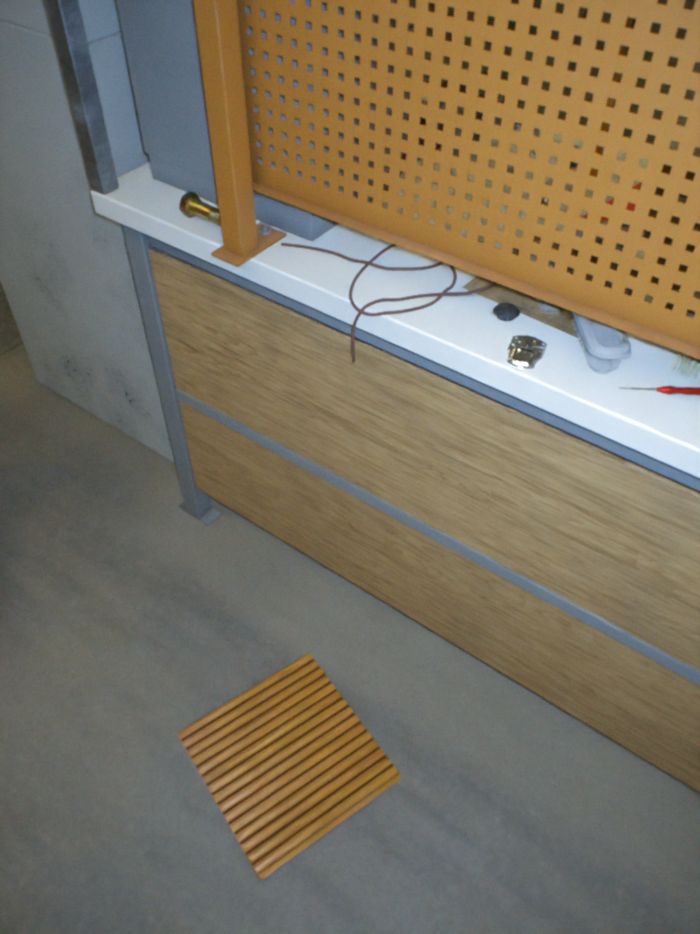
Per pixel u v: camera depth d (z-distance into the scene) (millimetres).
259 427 1600
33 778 1562
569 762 1595
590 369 1054
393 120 990
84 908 1402
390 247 1260
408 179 1029
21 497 2081
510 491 1257
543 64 837
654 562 1160
